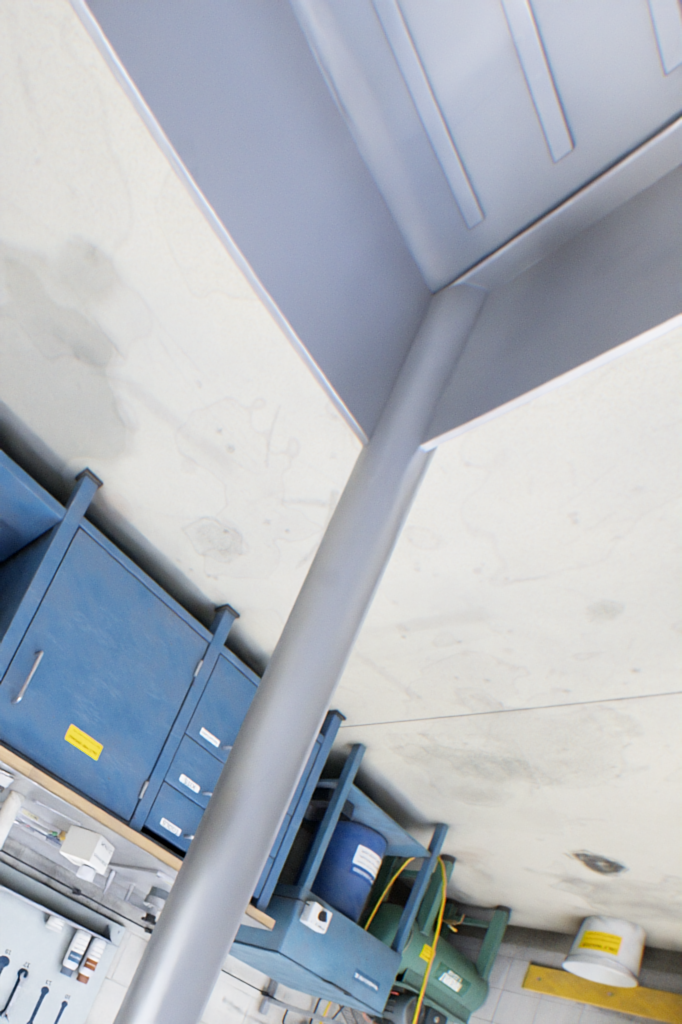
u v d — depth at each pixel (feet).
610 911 10.845
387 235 1.001
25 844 9.161
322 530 5.997
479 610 6.093
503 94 0.866
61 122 4.077
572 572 5.348
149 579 7.046
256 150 0.868
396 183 0.969
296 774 0.929
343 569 0.961
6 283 5.116
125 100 3.860
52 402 5.958
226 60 0.834
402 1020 11.363
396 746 8.886
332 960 9.263
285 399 4.998
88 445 6.245
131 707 7.076
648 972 11.370
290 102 0.888
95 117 3.984
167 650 7.245
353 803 9.717
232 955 10.626
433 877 11.488
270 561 6.645
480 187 0.941
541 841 9.626
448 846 11.132
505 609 5.960
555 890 10.968
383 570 0.997
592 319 0.854
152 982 0.876
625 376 4.047
